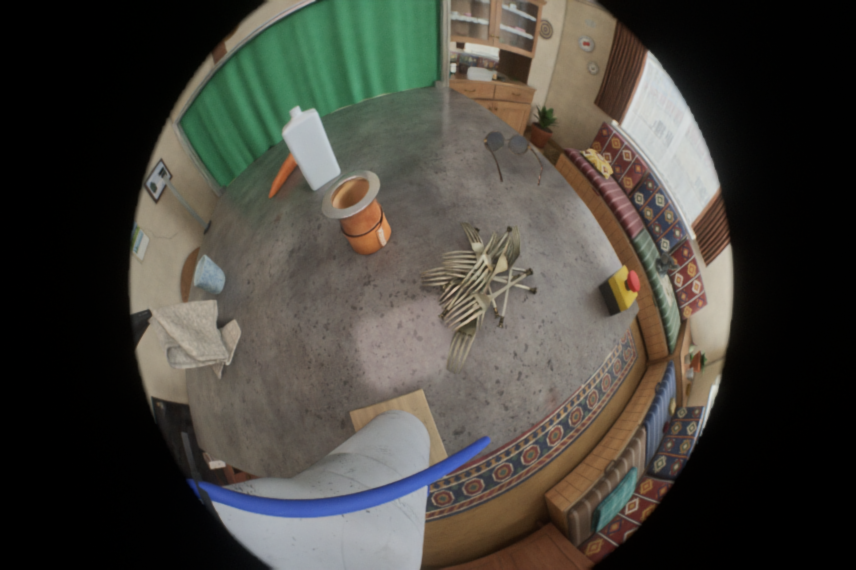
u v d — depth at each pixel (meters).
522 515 0.572
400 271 0.303
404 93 0.672
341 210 0.221
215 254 0.356
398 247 0.319
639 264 0.901
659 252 0.828
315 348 0.257
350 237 0.270
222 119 0.251
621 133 0.832
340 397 0.231
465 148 0.434
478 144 0.444
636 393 0.713
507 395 0.229
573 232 0.330
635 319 1.024
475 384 0.238
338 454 0.085
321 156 0.338
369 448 0.101
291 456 0.181
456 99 0.612
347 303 0.285
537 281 0.291
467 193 0.365
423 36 0.440
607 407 0.800
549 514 0.519
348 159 0.437
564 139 1.705
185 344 0.098
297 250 0.328
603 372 0.908
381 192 0.373
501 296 0.283
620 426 0.612
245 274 0.315
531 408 0.218
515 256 0.283
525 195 0.366
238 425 0.179
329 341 0.262
